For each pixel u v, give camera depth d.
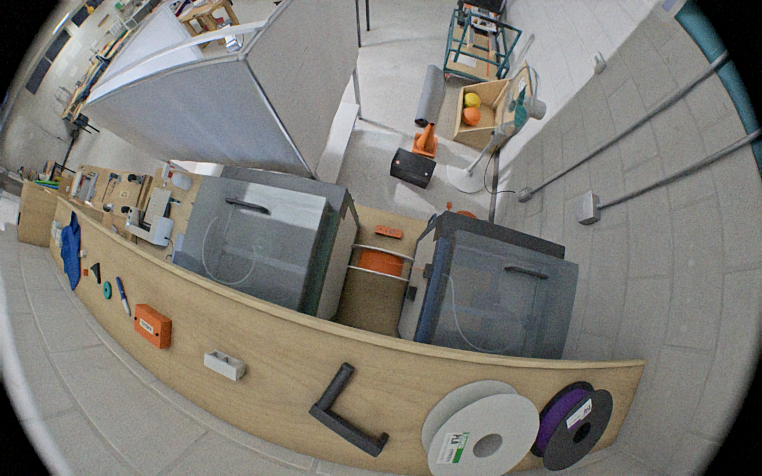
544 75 1.182
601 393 0.277
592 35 0.596
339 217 0.603
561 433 0.270
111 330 0.358
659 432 0.167
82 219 0.404
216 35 0.460
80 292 0.369
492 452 0.276
